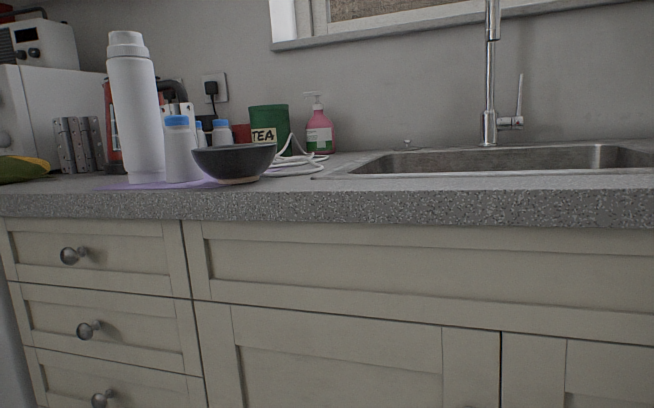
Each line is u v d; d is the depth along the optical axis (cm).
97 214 62.2
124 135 65.7
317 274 56.8
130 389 75.5
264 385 64.3
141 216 59.2
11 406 87.9
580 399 48.2
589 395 47.7
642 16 83.9
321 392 60.8
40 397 84.6
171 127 64.2
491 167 88.1
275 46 109.7
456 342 51.1
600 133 90.8
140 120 65.5
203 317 64.6
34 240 75.9
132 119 65.1
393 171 94.1
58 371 81.9
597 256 44.4
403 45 101.0
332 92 109.6
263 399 65.0
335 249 55.0
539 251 45.6
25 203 67.3
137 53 64.5
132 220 65.4
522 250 46.1
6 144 95.1
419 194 44.7
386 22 119.0
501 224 42.5
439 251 50.2
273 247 58.3
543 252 46.2
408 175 54.1
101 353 75.0
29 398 86.7
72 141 97.8
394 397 56.7
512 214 41.9
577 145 82.1
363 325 55.1
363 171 74.5
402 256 52.0
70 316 77.0
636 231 41.9
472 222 43.4
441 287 51.1
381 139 107.8
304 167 77.1
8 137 95.2
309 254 56.5
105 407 73.9
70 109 105.9
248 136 109.0
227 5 114.6
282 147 101.8
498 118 89.4
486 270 48.7
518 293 48.0
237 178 58.2
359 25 121.8
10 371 85.2
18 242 77.6
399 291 53.1
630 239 42.3
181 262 63.7
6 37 111.2
